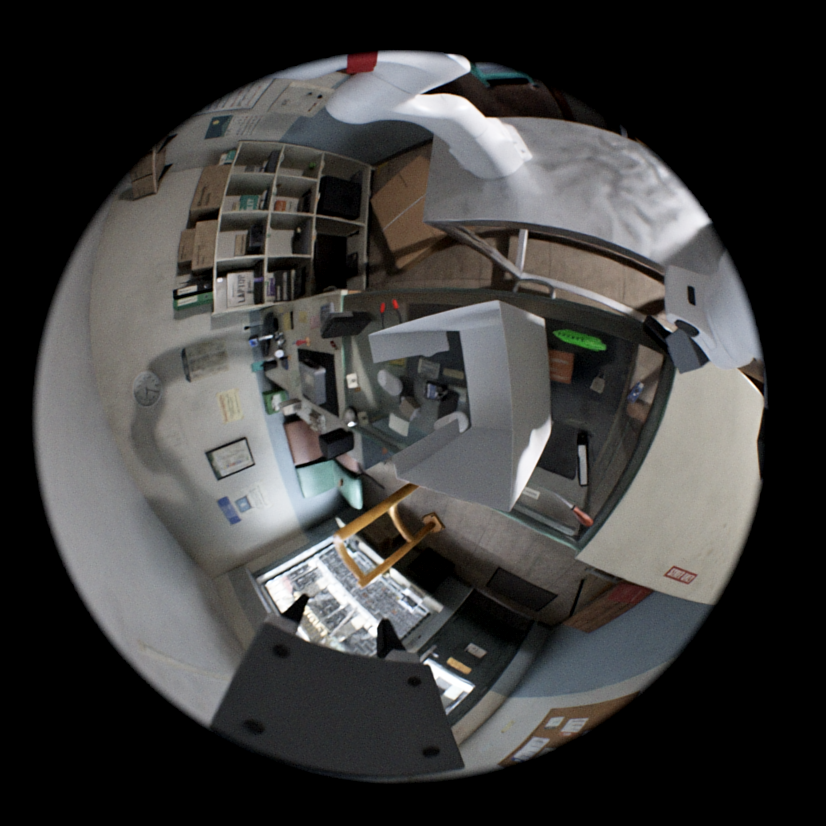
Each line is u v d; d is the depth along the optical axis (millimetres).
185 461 1449
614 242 195
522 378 237
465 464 385
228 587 1772
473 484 322
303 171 1135
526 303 384
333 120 512
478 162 243
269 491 2263
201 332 1294
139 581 439
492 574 1939
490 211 337
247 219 982
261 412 1963
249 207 1009
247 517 2100
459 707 790
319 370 987
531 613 1655
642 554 265
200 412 1489
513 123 139
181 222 689
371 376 1032
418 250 1347
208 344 1377
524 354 244
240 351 1623
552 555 1394
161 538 1098
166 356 1111
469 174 311
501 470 340
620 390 508
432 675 56
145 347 927
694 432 166
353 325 678
